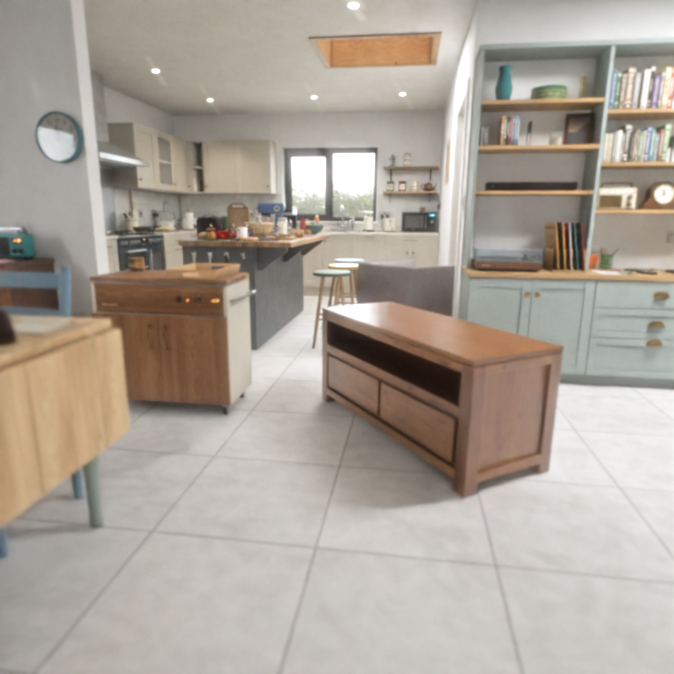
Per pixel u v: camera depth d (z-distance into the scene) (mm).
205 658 1309
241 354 2985
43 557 1691
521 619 1444
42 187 3171
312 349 4376
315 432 2689
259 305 4357
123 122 6283
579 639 1377
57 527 1854
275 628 1406
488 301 3424
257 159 7226
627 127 3294
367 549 1744
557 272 3391
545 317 3394
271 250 4200
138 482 2171
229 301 2745
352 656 1319
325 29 4050
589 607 1491
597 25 3381
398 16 3777
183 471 2268
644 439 2634
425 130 7119
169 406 3041
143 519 1907
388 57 4927
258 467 2309
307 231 5259
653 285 3244
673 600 1521
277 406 3054
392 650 1338
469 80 3736
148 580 1588
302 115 7310
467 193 3738
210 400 2837
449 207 5263
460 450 2052
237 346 2909
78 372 1542
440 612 1468
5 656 1311
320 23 3925
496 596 1532
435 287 4164
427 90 5962
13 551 1720
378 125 7193
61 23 2927
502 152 3573
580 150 3439
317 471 2277
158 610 1467
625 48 3223
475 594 1539
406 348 2313
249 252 4149
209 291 2712
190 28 4050
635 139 3300
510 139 3399
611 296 3296
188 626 1411
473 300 3429
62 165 3120
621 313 3311
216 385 2811
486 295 3417
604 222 3649
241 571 1631
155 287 2752
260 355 4175
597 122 3361
